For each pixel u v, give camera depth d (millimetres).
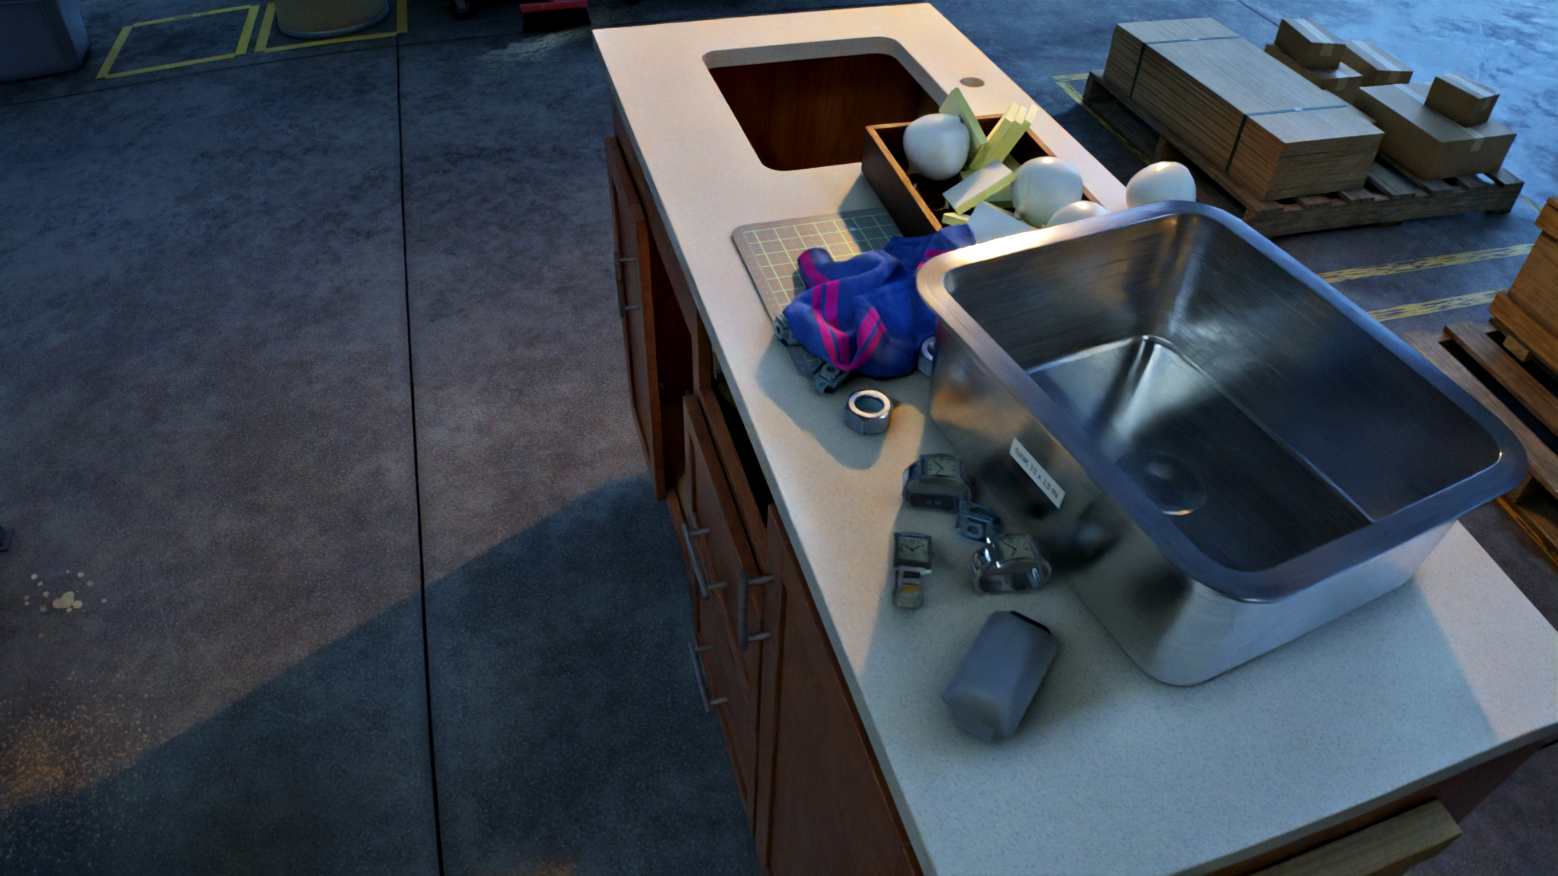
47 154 3336
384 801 1703
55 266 2832
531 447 2342
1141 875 657
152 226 2989
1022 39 4208
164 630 1932
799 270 1154
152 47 4009
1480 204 3286
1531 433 2308
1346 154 3017
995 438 868
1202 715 748
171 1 4404
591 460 2317
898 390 1009
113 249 2897
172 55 3940
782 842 1273
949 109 1264
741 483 1240
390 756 1765
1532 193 3479
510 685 1879
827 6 4402
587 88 3731
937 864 660
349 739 1785
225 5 4340
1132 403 999
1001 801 694
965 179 1239
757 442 958
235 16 4237
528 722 1824
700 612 1670
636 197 1589
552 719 1830
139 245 2913
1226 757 722
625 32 1642
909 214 1180
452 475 2268
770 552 990
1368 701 758
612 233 3020
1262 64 3331
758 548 1164
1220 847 672
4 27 3651
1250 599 637
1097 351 1057
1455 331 2597
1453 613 821
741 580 983
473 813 1695
